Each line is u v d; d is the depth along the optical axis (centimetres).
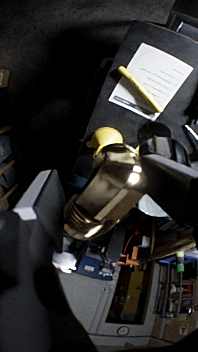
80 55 78.1
